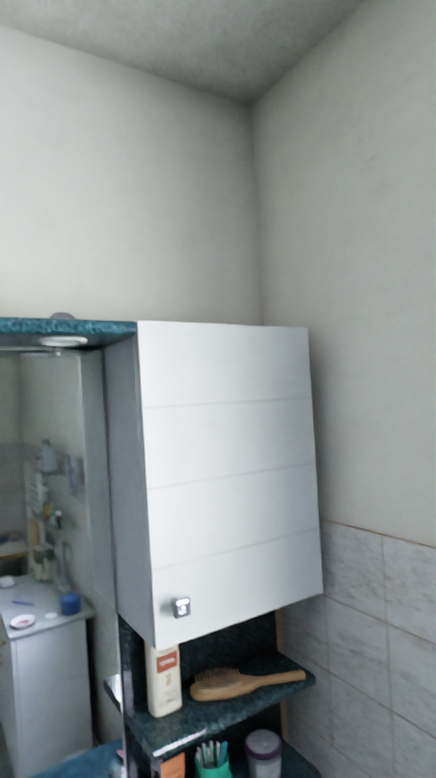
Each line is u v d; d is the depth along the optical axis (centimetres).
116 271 91.2
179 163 99.4
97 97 90.5
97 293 89.1
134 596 78.7
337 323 90.1
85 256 88.2
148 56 91.6
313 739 99.8
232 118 106.9
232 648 98.0
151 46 89.1
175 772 82.4
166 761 89.5
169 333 75.3
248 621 100.4
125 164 93.0
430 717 75.5
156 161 96.6
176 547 74.5
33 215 83.6
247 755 98.5
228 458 80.1
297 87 96.3
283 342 87.3
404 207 76.5
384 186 79.6
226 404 80.3
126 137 93.4
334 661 93.5
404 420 78.4
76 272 87.2
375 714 85.1
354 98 84.0
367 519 86.0
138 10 80.6
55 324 66.2
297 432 88.2
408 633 78.5
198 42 88.8
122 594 83.7
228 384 80.7
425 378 74.7
